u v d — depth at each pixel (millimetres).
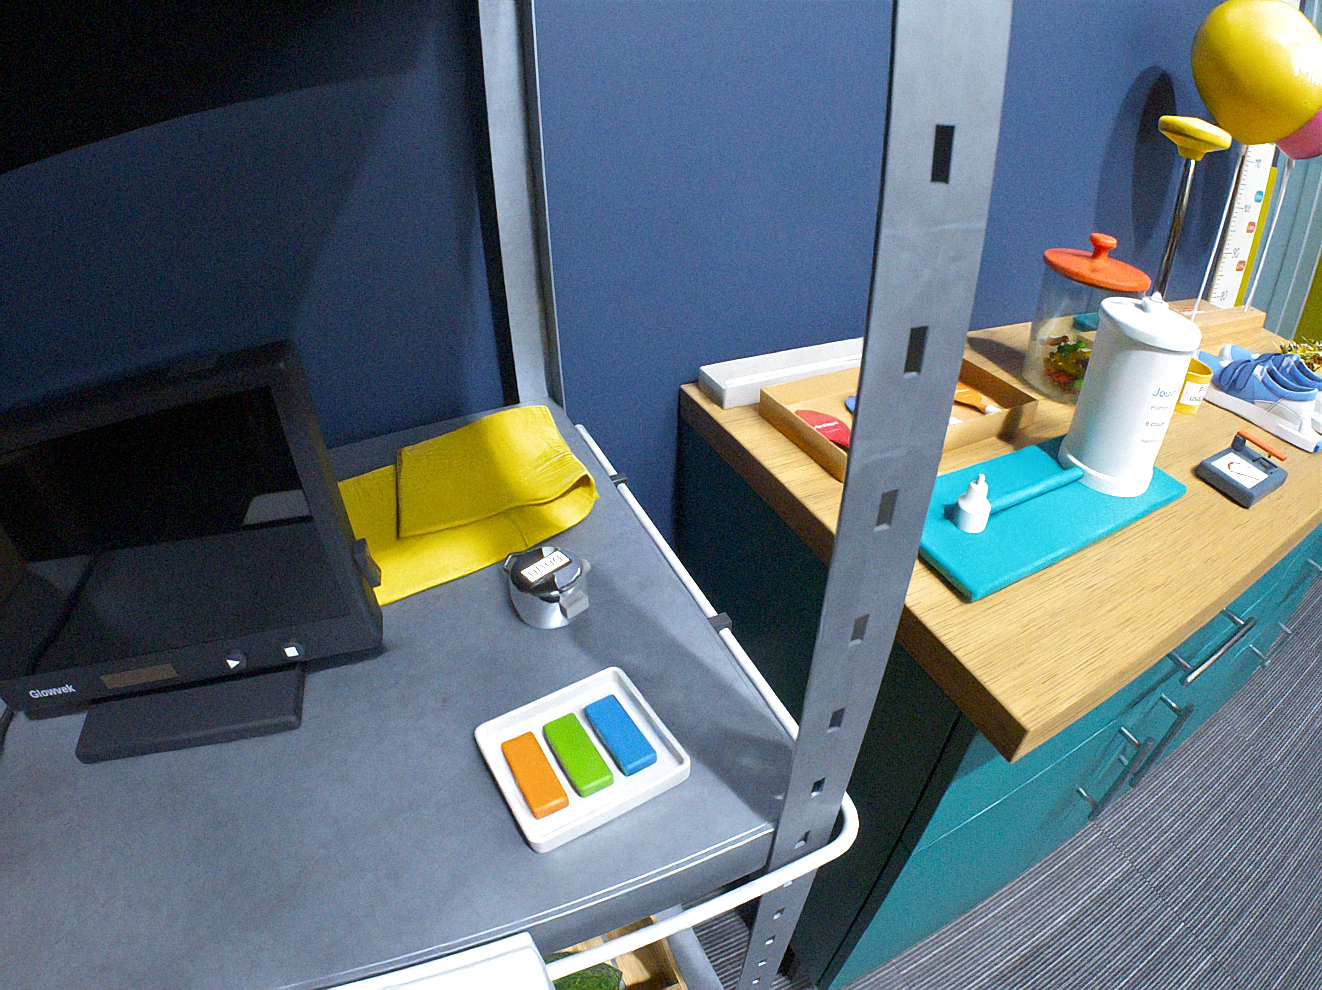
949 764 460
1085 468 554
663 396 758
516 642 395
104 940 225
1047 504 536
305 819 294
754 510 663
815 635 608
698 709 354
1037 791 626
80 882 246
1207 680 842
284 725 331
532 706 341
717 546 772
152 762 311
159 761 312
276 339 551
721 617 432
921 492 199
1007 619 452
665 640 395
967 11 119
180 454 265
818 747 261
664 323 709
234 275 505
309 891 263
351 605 340
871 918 625
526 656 386
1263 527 525
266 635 333
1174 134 393
